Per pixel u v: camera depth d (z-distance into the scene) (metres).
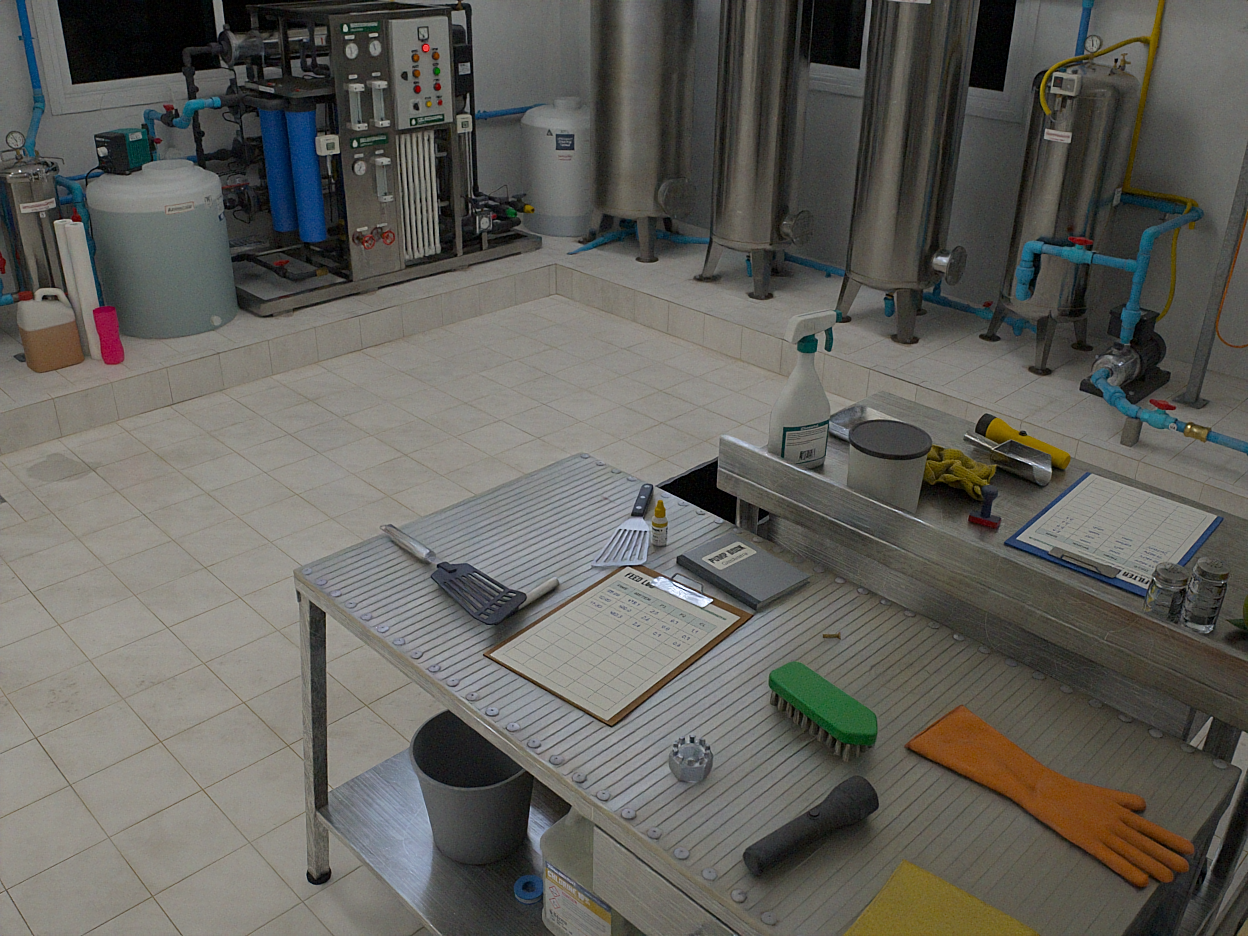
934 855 1.215
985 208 4.691
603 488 1.961
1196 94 3.950
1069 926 1.130
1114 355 3.856
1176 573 1.427
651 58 4.930
